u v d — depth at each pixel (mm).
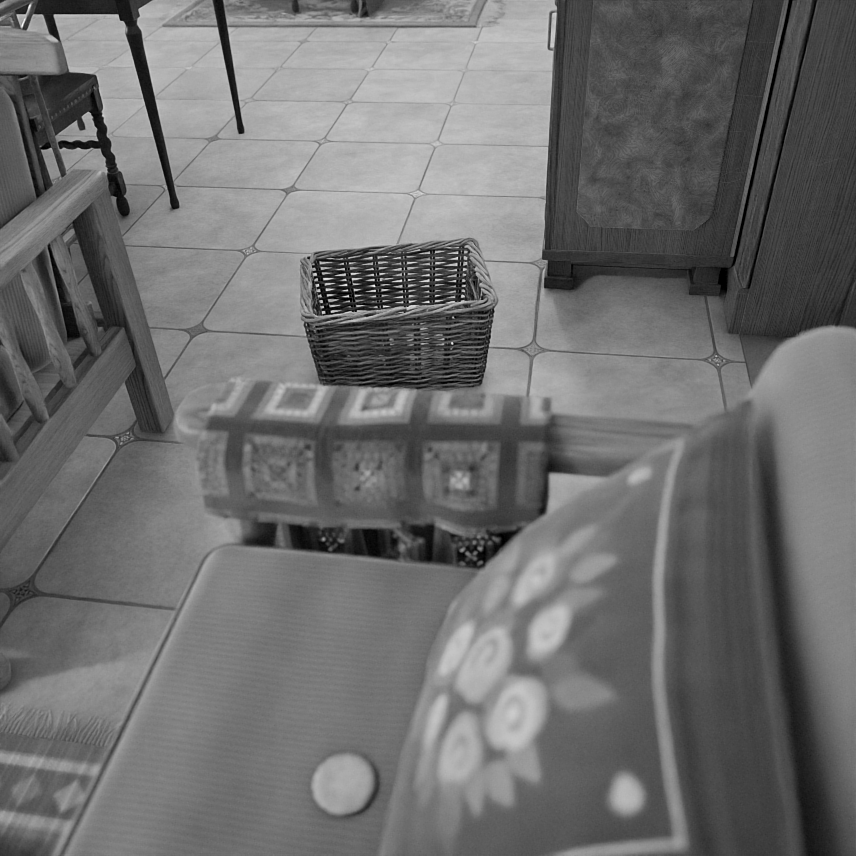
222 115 3566
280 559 1039
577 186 2152
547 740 557
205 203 2893
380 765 831
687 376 2027
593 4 1879
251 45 4364
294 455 954
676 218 2162
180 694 903
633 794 487
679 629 546
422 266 2107
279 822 794
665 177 2099
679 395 1971
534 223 2680
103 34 4644
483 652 676
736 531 606
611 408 1944
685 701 504
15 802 1265
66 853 783
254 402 1002
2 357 1471
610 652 560
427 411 958
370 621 965
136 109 3667
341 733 865
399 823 673
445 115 3462
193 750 853
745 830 442
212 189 2981
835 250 1973
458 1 4838
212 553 1068
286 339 2219
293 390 1053
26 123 1527
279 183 2999
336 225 2724
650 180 2110
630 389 1996
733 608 555
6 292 1502
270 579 1015
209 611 981
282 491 983
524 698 597
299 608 982
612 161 2095
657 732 501
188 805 804
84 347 1707
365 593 995
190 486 1795
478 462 926
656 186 2117
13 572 1627
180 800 808
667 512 630
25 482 1457
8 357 1486
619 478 710
